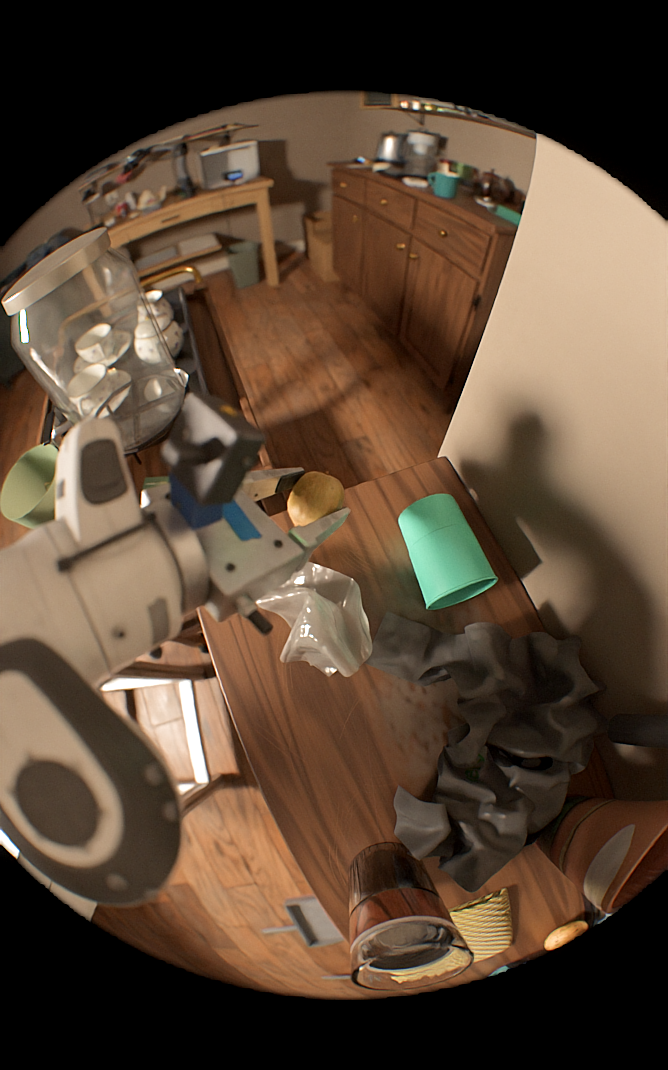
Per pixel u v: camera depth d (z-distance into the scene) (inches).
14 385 67.23
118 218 48.93
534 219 6.13
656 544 7.42
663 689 7.92
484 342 11.02
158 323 19.91
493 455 13.50
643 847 4.00
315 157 57.19
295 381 61.58
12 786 2.24
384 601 14.29
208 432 5.86
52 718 3.18
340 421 57.72
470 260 32.67
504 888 9.27
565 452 9.73
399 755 11.97
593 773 11.22
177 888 29.73
